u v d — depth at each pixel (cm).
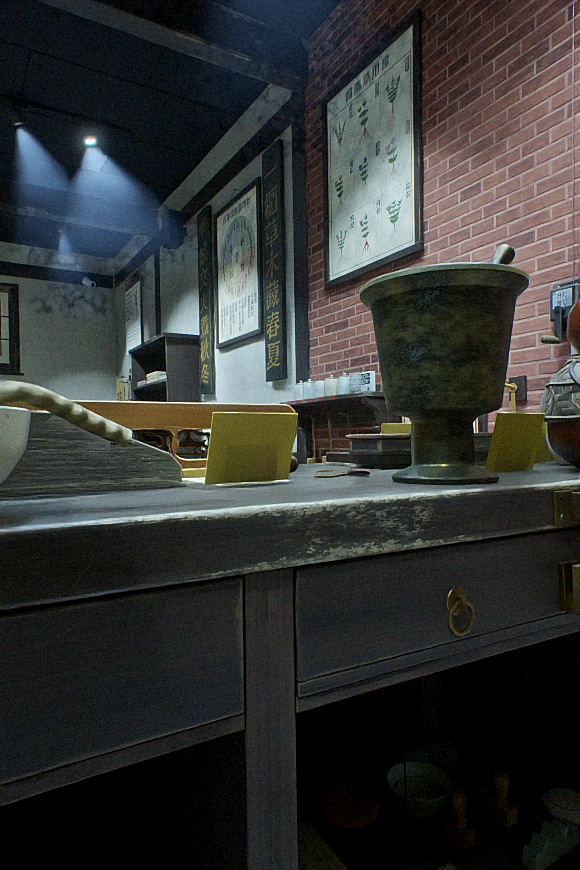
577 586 54.7
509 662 105.3
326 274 280.2
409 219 231.8
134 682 35.4
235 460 56.8
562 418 69.4
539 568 55.0
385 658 45.4
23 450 37.6
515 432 69.1
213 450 55.0
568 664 95.5
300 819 88.9
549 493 55.3
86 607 34.0
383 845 81.1
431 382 54.6
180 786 50.5
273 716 40.5
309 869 78.6
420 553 47.4
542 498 54.8
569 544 57.3
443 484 55.0
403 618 46.4
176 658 36.8
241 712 39.1
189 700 37.2
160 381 422.7
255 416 56.8
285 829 40.8
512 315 56.5
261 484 59.2
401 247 236.0
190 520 36.9
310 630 41.9
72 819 80.8
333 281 275.1
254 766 39.7
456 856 81.1
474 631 50.4
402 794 87.0
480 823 85.5
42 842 78.9
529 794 94.6
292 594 41.4
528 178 186.7
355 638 43.9
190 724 37.2
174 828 51.8
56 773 33.3
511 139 192.1
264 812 40.0
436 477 55.3
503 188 194.8
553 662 97.8
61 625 33.3
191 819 48.2
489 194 199.8
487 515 50.9
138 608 35.6
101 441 54.4
